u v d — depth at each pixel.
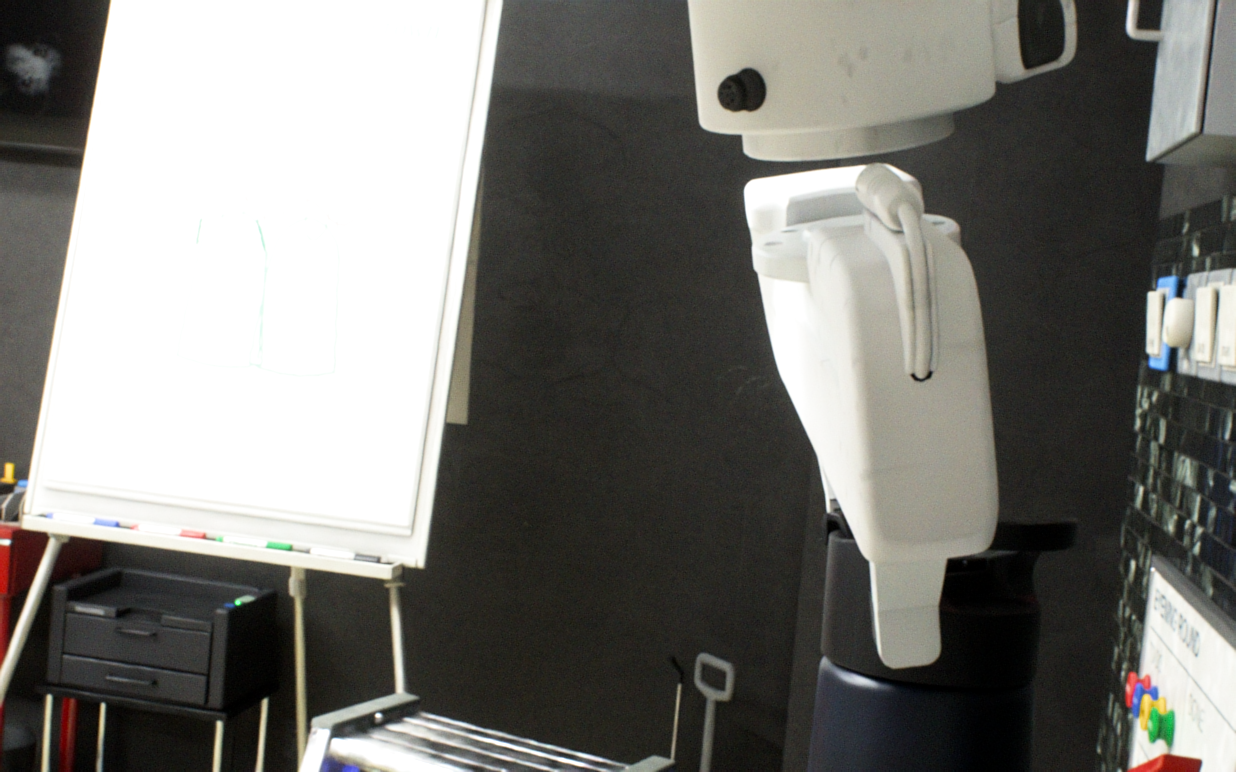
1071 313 3.125
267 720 3.667
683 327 3.510
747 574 3.511
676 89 3.488
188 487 2.865
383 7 2.947
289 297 2.890
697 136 3.485
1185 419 1.558
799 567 3.491
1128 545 1.832
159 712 3.767
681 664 3.546
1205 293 1.414
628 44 3.501
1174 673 1.426
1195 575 1.434
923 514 0.419
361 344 2.856
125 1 3.036
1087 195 3.109
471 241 3.051
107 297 2.943
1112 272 3.108
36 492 2.913
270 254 2.908
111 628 3.444
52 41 3.628
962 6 0.455
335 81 2.940
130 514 2.880
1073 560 3.147
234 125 2.957
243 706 3.485
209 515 2.857
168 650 3.424
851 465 0.430
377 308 2.862
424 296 2.852
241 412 2.871
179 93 2.983
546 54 3.534
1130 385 3.112
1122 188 3.098
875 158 3.176
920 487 0.418
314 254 2.895
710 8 0.467
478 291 3.586
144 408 2.900
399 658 2.789
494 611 3.614
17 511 3.412
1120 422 3.119
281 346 2.878
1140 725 1.463
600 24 3.510
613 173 3.520
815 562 3.234
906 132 0.467
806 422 0.528
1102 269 3.111
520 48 3.543
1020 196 3.131
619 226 3.524
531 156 3.550
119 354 2.923
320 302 2.880
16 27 3.638
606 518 3.560
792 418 3.478
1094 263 3.113
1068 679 3.159
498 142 3.562
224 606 3.433
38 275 3.768
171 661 3.424
